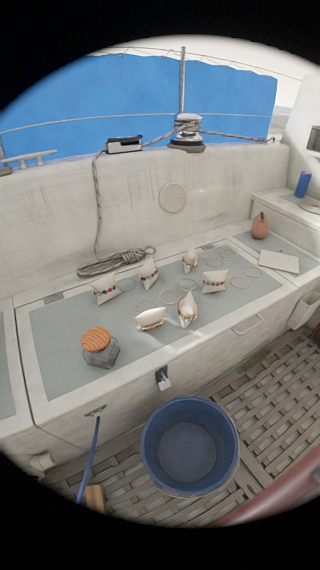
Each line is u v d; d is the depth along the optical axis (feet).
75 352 1.779
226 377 2.889
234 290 2.430
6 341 1.801
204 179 2.988
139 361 1.761
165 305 2.219
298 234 3.153
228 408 2.688
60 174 2.040
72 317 2.049
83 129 2.663
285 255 2.958
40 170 1.938
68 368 1.670
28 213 2.010
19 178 1.845
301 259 2.946
